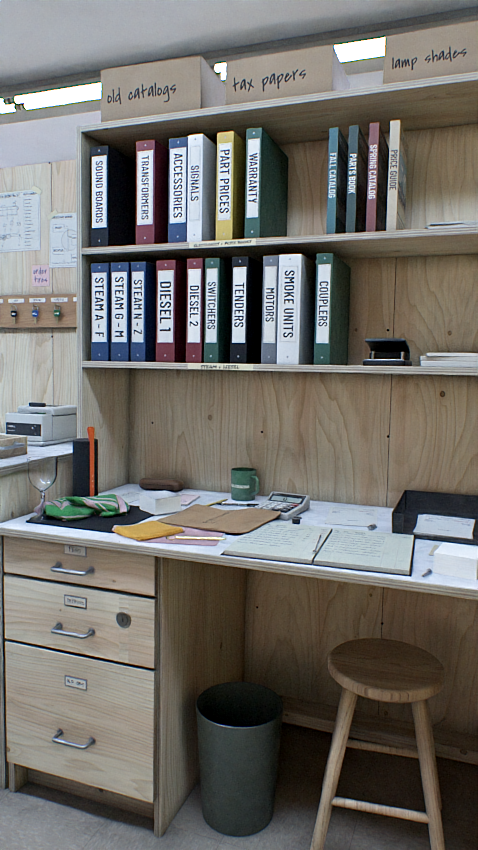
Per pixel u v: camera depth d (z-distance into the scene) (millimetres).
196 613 1724
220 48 3119
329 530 1598
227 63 1729
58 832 1591
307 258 1737
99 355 1916
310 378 1981
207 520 1690
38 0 2734
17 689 1675
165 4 2747
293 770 1852
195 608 1716
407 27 2774
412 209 1837
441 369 1567
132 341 1881
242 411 2069
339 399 1954
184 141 1775
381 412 1912
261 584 2092
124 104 1844
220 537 1519
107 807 1684
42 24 2927
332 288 1666
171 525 1655
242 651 2107
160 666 1539
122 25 2924
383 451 1919
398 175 1596
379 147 1618
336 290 1716
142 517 1730
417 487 1892
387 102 1628
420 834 1607
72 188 2228
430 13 2779
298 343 1697
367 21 2853
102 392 2047
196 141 1754
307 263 1740
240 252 1825
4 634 1711
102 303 1898
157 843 1561
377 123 1595
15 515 1730
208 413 2112
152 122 1791
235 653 2042
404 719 1960
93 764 1607
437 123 1761
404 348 1694
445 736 1766
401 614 1938
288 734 2033
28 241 2308
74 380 2286
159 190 1837
